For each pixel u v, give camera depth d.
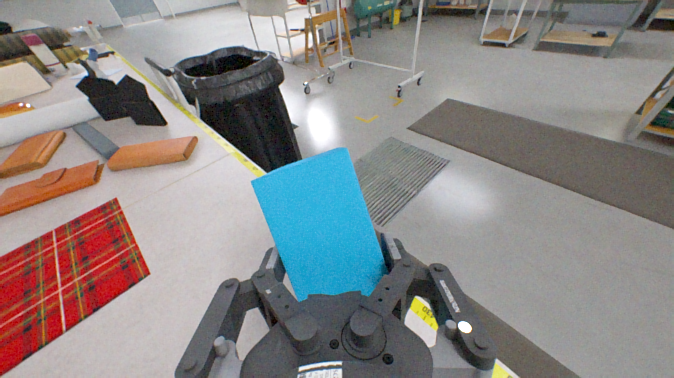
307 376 0.071
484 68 3.139
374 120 2.432
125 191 0.545
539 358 0.948
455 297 0.125
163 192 0.530
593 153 1.769
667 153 1.705
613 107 2.193
